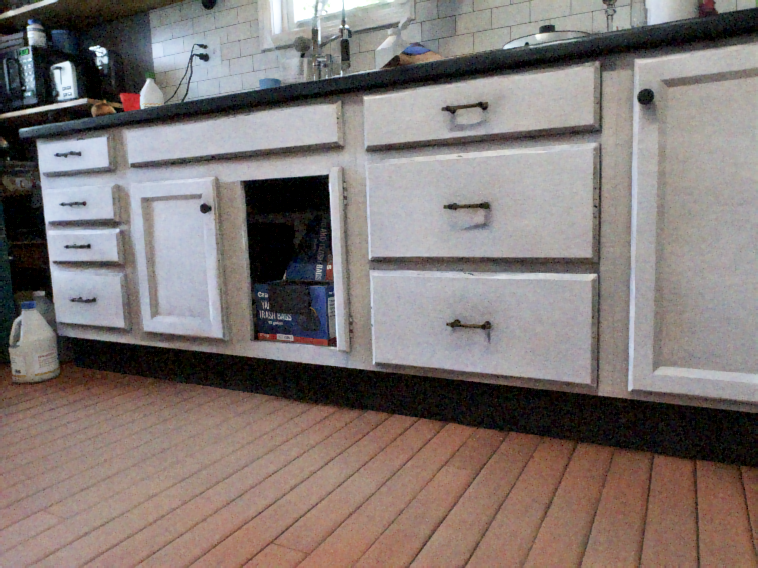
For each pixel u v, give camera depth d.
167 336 1.926
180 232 1.821
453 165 1.365
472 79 1.326
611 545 0.969
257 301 1.767
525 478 1.216
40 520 1.119
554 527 1.029
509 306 1.346
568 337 1.292
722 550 0.944
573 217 1.254
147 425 1.608
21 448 1.479
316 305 1.657
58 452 1.443
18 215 3.128
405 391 1.598
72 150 1.998
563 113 1.236
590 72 1.201
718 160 1.123
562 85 1.230
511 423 1.466
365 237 1.525
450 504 1.121
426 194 1.407
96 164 1.950
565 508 1.091
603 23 1.739
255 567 0.945
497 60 1.276
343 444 1.428
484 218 1.347
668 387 1.210
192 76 2.515
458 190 1.368
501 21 1.877
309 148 1.554
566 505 1.102
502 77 1.289
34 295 2.511
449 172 1.372
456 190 1.370
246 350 1.771
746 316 1.135
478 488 1.181
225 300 1.778
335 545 0.999
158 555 0.988
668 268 1.189
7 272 2.297
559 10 1.791
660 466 1.248
